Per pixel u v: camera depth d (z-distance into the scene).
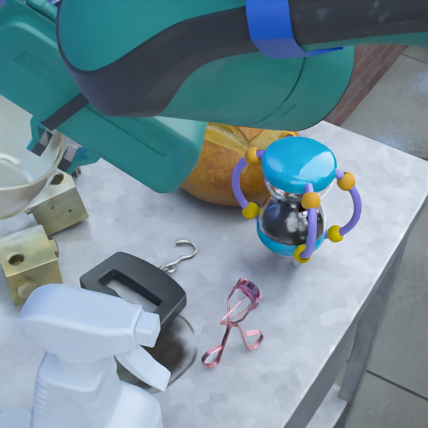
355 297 0.769
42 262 0.732
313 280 0.788
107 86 0.308
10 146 0.597
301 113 0.381
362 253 0.821
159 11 0.281
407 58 2.872
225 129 0.839
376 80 2.672
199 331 0.731
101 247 0.821
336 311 0.754
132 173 0.554
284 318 0.746
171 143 0.526
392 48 2.718
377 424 1.567
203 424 0.646
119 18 0.290
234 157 0.818
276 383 0.683
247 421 0.649
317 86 0.368
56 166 0.535
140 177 0.556
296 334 0.730
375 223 0.861
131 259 0.781
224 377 0.687
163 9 0.280
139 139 0.531
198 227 0.850
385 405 1.607
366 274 0.795
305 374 0.691
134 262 0.778
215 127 0.844
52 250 0.746
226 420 0.649
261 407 0.661
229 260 0.810
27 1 0.461
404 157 0.964
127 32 0.290
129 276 0.762
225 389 0.677
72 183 0.796
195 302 0.761
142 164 0.546
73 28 0.308
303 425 0.777
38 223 0.807
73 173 0.920
